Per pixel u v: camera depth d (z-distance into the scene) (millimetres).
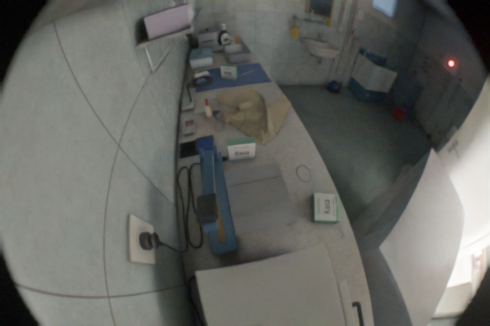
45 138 72
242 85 877
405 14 908
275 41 1753
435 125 1764
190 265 416
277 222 443
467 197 361
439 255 273
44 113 66
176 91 724
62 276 57
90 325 53
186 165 598
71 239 94
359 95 2285
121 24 187
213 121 717
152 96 419
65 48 68
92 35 114
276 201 476
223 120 715
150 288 217
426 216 387
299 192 537
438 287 187
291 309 202
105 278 124
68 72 92
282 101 789
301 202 518
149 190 344
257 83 888
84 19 76
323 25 1537
